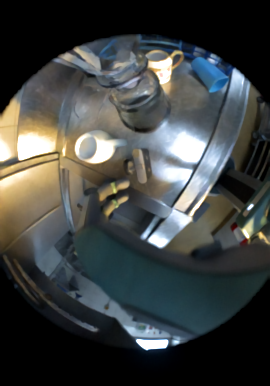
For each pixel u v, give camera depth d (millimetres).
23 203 217
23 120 110
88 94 199
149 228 374
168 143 227
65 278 664
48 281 251
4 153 101
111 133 253
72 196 513
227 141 169
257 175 477
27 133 156
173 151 233
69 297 246
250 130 493
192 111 169
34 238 295
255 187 309
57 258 646
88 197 78
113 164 296
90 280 1297
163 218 337
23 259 189
